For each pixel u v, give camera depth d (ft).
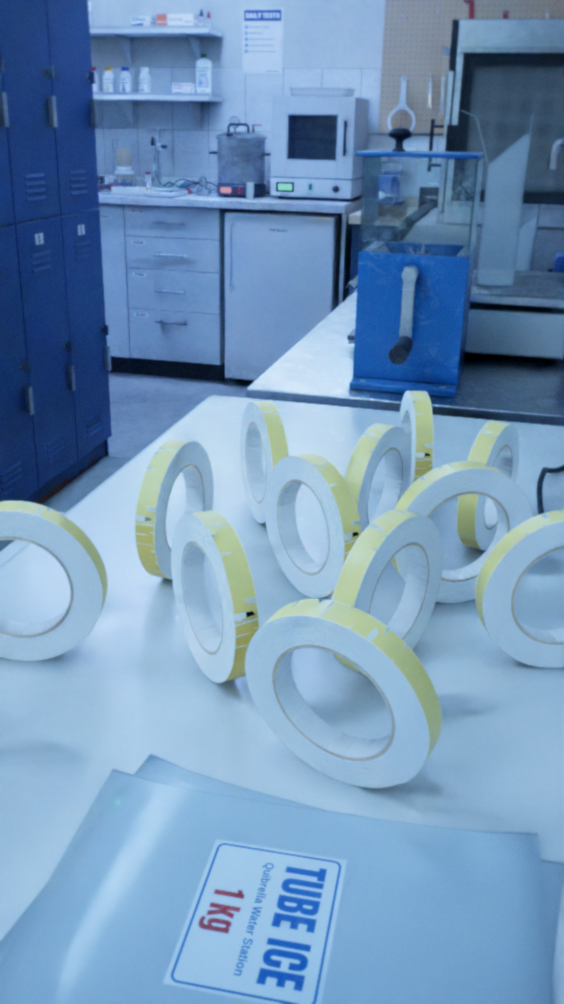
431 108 14.661
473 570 2.519
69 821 1.703
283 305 14.492
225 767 1.854
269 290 14.460
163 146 15.638
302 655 2.253
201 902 1.504
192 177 16.101
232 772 1.840
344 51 14.752
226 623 1.972
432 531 2.171
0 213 8.742
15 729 1.957
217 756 1.886
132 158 16.242
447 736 1.963
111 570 2.661
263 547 2.825
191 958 1.403
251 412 2.948
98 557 2.136
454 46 8.626
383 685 1.634
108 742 1.922
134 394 14.665
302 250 14.100
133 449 12.191
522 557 2.093
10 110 8.711
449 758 1.894
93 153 10.463
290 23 14.800
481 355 5.292
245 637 1.953
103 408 11.497
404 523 2.049
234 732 1.962
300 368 4.926
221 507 3.115
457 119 8.849
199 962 1.396
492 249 9.048
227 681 2.141
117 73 15.770
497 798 1.784
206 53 15.288
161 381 15.436
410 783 1.820
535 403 4.379
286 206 13.872
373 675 1.636
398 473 2.847
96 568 2.105
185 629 2.247
